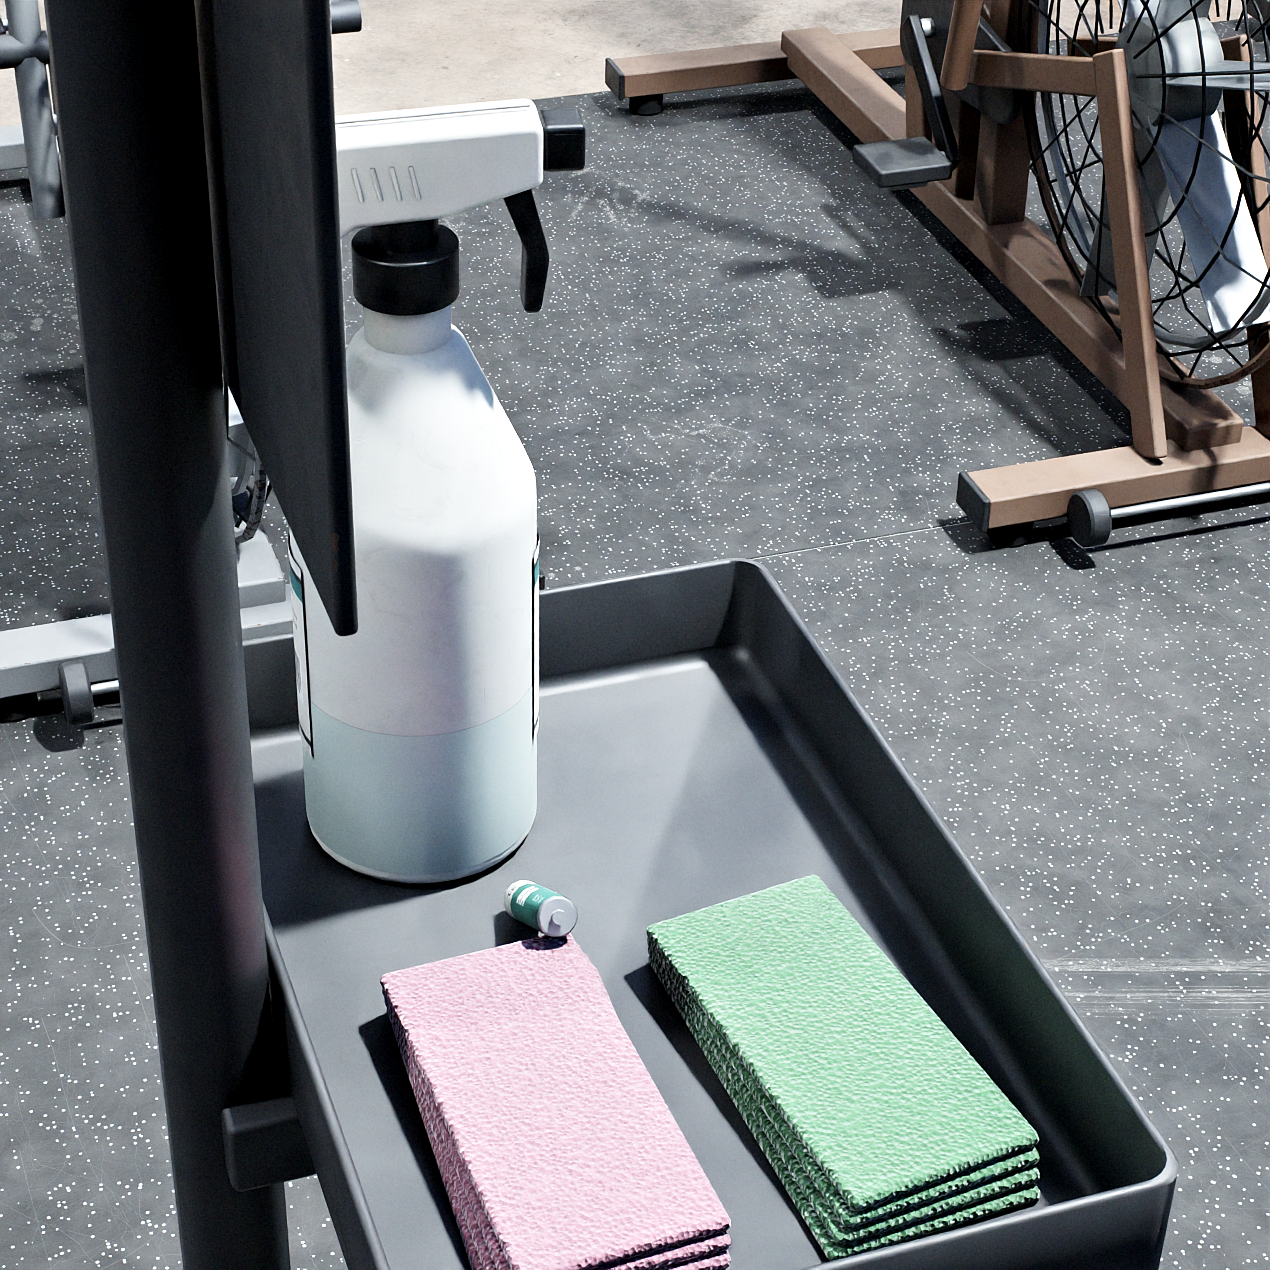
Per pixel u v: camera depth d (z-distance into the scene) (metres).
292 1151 0.857
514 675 0.915
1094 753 2.463
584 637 1.044
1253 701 2.538
